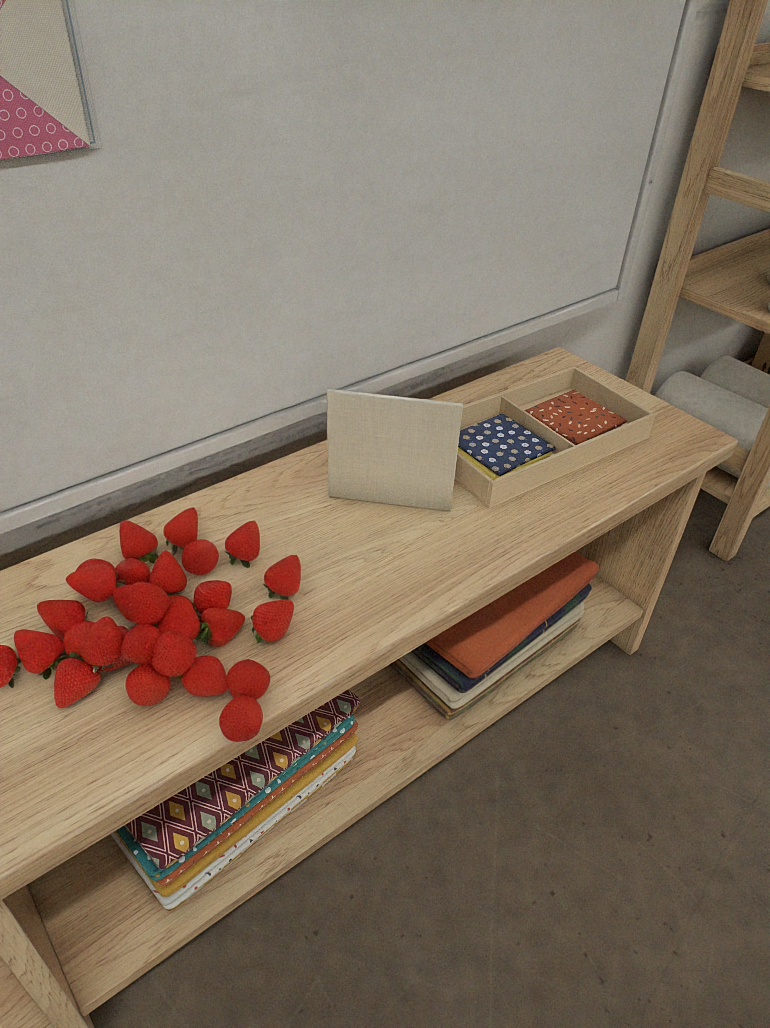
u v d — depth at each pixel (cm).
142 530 83.7
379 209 91.6
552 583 113.4
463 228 102.0
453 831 110.0
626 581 129.6
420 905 101.9
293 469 99.5
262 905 101.3
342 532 90.2
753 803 114.9
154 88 68.7
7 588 81.5
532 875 105.5
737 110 136.1
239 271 84.1
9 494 81.0
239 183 78.6
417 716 110.8
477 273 108.4
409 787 115.1
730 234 158.0
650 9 102.2
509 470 96.7
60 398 78.9
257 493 95.4
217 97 72.6
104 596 75.3
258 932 98.7
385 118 85.4
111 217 72.4
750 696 130.2
